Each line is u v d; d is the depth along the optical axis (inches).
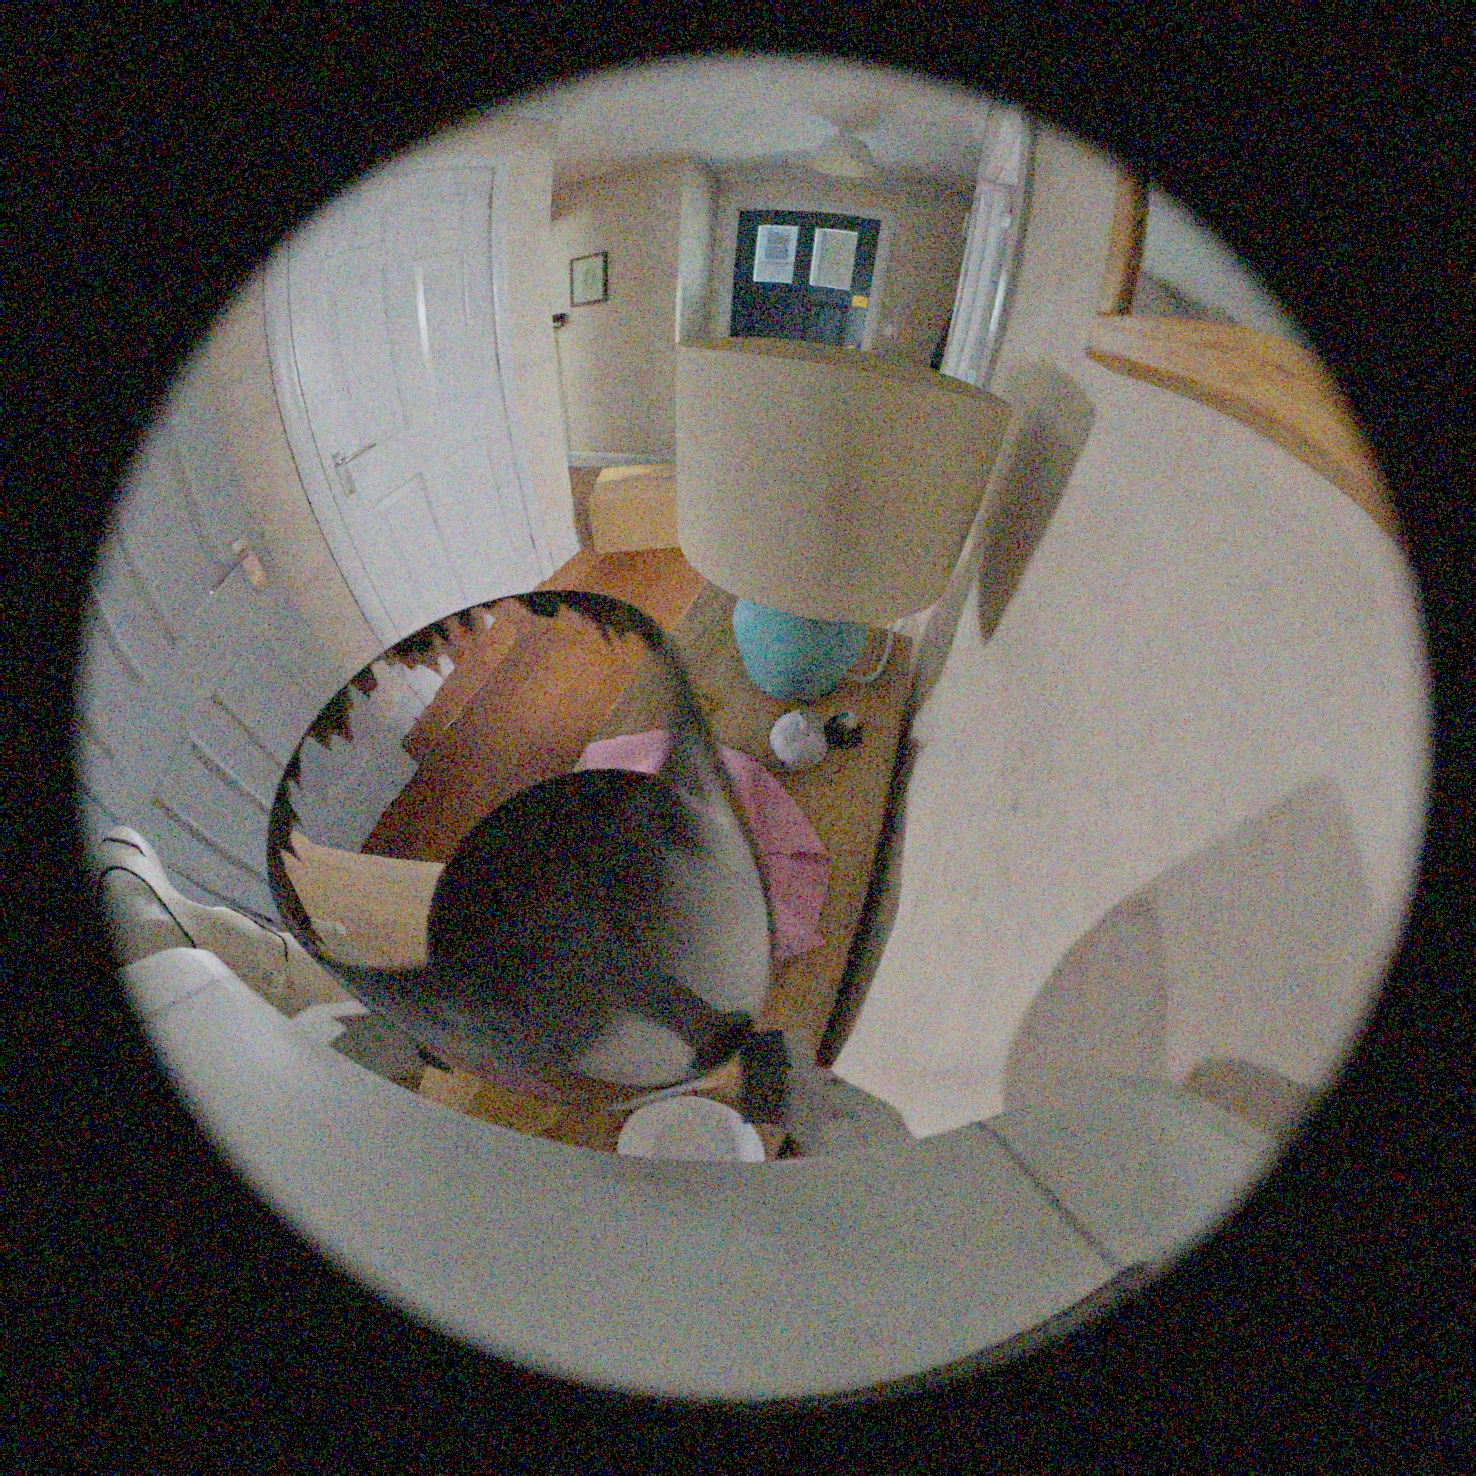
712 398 7.92
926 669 19.38
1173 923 2.50
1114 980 2.99
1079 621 6.22
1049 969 4.26
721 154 27.71
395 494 35.54
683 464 10.45
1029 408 9.68
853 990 12.66
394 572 40.54
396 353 23.15
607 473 76.99
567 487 68.01
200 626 12.66
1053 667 7.01
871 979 11.46
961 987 6.36
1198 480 2.73
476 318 29.69
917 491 8.44
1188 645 3.22
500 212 17.27
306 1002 8.27
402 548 40.34
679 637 20.69
